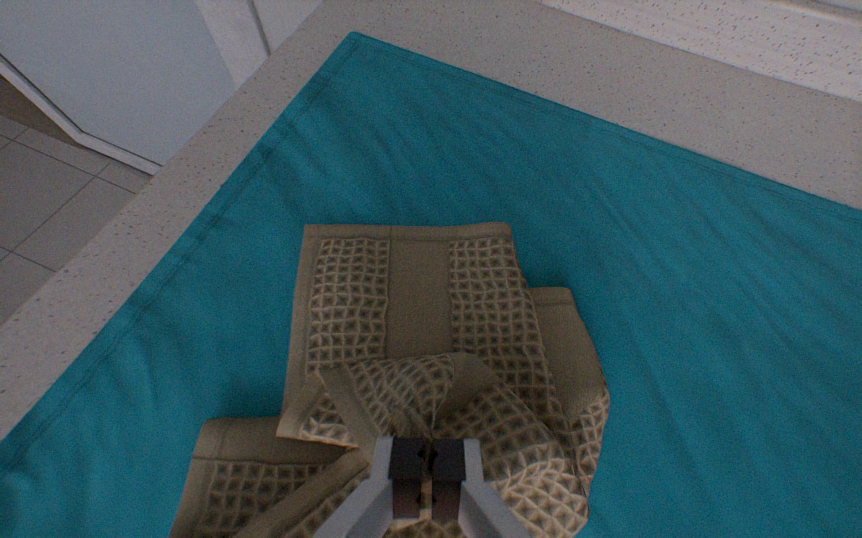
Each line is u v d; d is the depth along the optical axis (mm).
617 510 199
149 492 191
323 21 338
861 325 249
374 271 233
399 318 222
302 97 300
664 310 245
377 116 297
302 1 488
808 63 322
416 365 170
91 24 769
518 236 261
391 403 161
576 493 170
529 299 227
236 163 273
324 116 294
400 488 119
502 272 233
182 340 221
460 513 121
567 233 264
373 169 277
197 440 191
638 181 286
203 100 825
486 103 309
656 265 258
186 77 781
